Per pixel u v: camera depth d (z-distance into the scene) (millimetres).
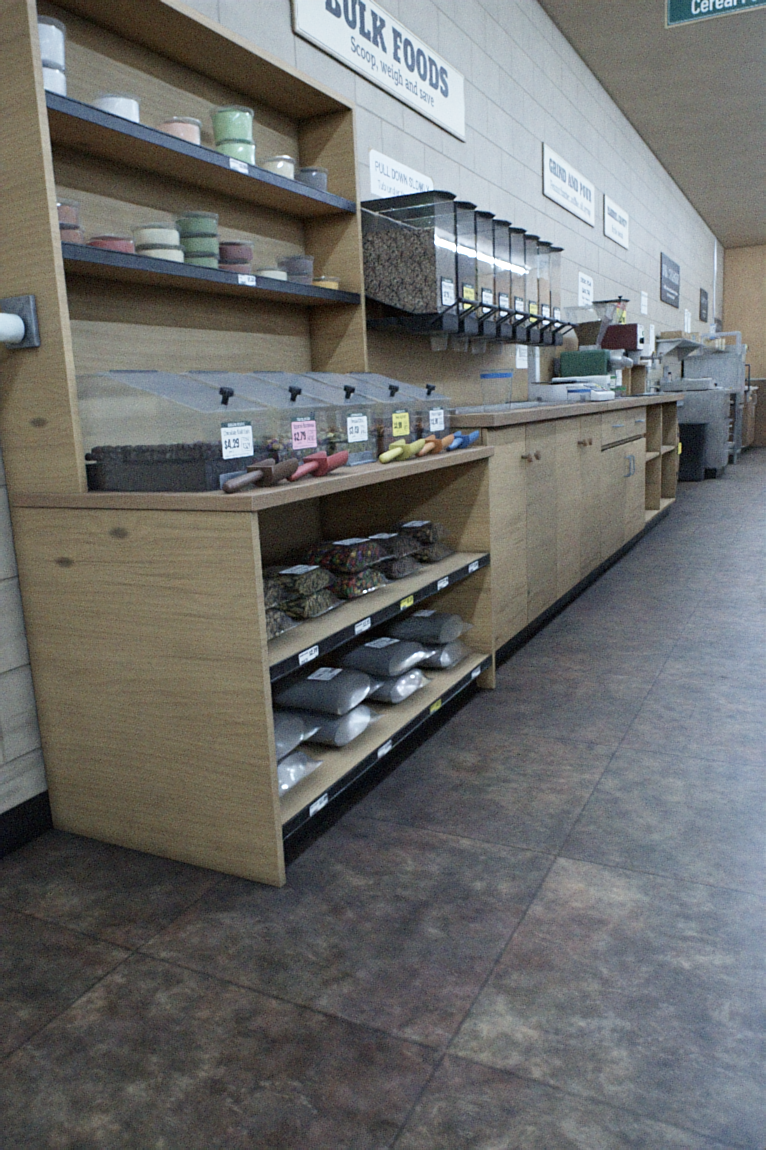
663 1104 1156
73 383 1724
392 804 2065
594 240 6363
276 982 1444
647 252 8239
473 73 4102
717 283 13612
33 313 1704
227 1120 1164
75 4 1875
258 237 2596
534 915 1598
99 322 2045
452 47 3865
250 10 2530
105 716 1858
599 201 6444
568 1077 1212
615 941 1510
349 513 2955
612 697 2712
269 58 2254
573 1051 1260
